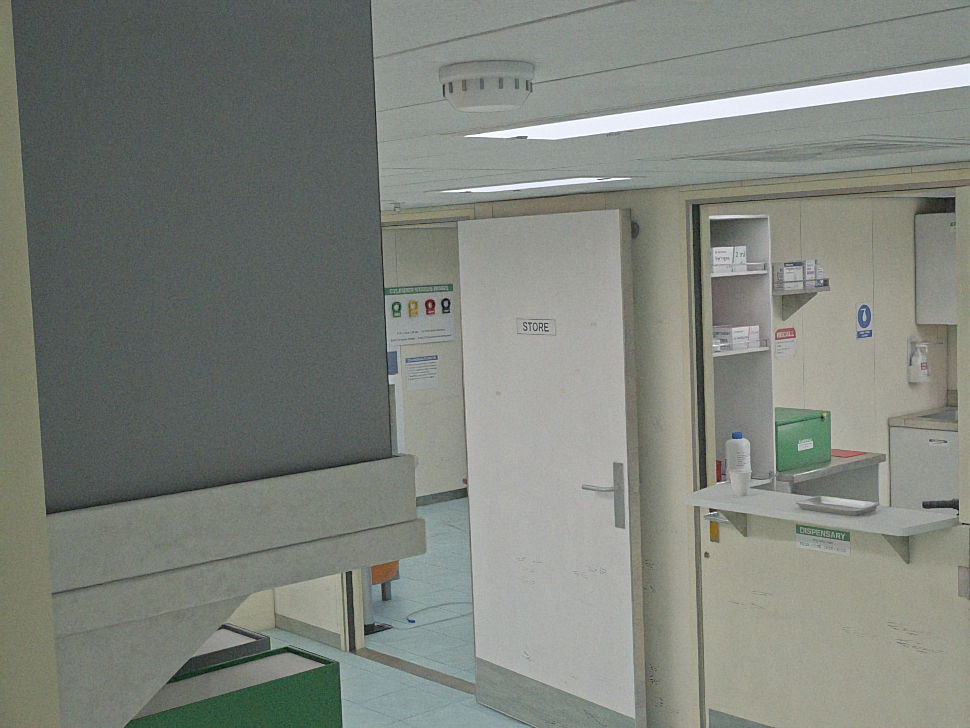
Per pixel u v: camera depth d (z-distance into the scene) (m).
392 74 1.473
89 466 0.602
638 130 2.252
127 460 0.614
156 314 0.621
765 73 1.596
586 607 4.839
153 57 0.615
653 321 4.662
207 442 0.641
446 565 7.944
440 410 9.943
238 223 0.647
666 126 2.198
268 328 0.661
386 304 9.565
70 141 0.590
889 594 4.044
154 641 0.684
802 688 4.318
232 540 0.643
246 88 0.648
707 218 4.559
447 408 9.986
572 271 4.749
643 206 4.652
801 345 6.442
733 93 1.777
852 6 1.158
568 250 4.758
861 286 6.756
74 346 0.595
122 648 0.672
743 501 4.240
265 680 0.751
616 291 4.563
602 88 1.682
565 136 2.330
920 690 3.991
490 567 5.324
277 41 0.658
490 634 5.363
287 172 0.664
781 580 4.345
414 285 9.740
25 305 0.429
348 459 0.695
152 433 0.621
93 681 0.663
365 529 0.696
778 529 4.337
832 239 6.578
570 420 4.828
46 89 0.582
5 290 0.425
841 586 4.172
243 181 0.648
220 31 0.637
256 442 0.658
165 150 0.621
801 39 1.339
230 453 0.649
